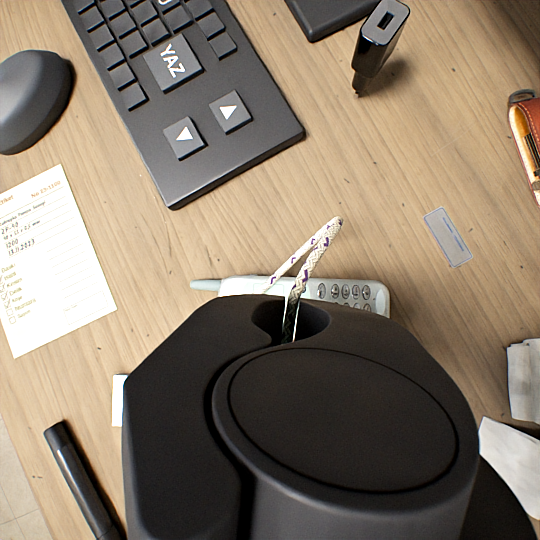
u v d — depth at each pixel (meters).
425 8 0.276
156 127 0.265
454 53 0.270
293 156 0.271
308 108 0.274
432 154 0.264
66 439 0.253
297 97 0.276
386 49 0.203
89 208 0.279
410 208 0.261
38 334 0.270
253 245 0.266
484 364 0.246
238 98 0.256
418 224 0.259
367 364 0.066
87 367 0.266
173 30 0.267
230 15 0.270
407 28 0.275
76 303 0.271
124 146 0.282
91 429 0.261
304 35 0.281
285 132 0.257
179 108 0.265
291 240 0.265
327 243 0.161
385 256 0.258
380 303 0.233
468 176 0.260
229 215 0.270
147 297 0.268
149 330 0.265
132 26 0.270
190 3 0.268
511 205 0.256
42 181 0.283
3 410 0.267
